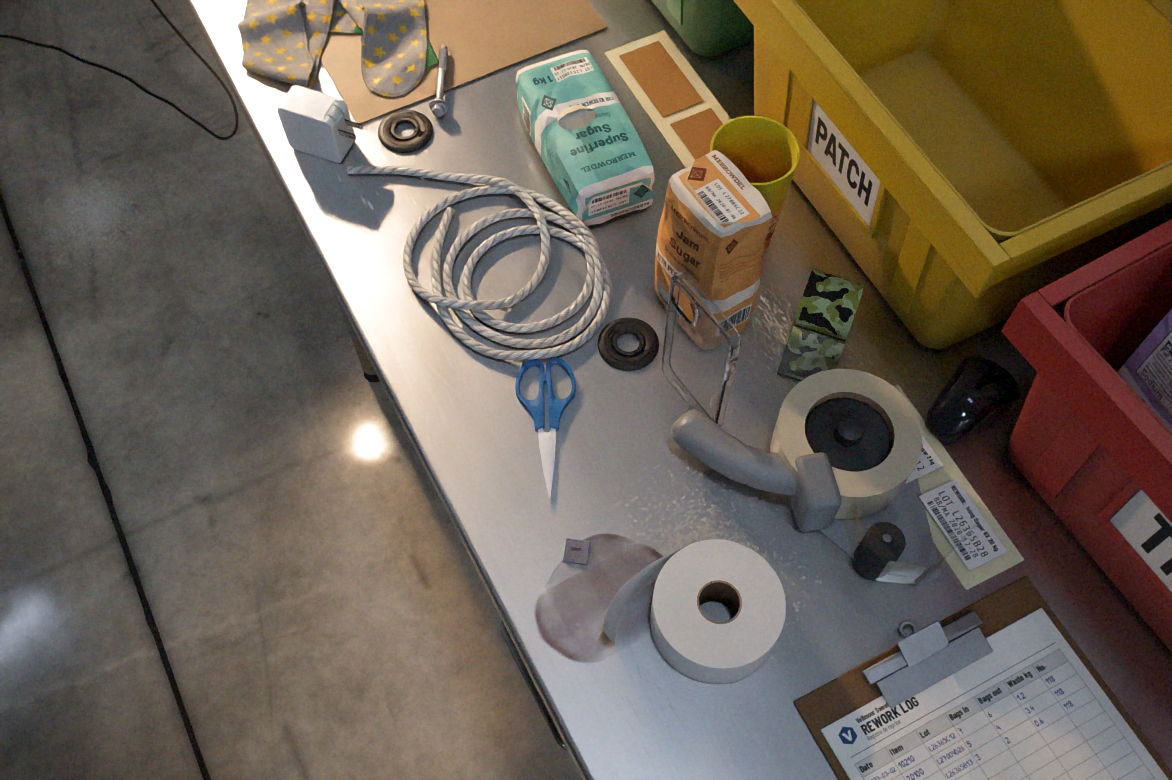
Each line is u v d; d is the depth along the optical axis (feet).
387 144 3.802
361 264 3.580
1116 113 3.355
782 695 2.916
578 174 3.500
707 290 3.152
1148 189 2.808
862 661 2.959
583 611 3.024
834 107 3.065
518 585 3.062
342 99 3.920
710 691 2.922
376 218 3.669
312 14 4.057
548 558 3.099
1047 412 2.903
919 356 3.411
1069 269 3.291
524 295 3.492
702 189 2.979
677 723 2.882
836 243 3.616
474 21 4.091
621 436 3.281
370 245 3.616
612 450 3.259
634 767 2.830
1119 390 2.531
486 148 3.812
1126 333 3.061
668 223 3.127
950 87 3.923
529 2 4.138
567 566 3.088
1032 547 3.113
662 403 3.334
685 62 3.999
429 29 4.072
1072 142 3.547
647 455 3.251
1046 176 3.698
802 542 3.120
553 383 3.368
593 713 2.895
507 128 3.855
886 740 2.845
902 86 3.926
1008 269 2.758
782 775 2.820
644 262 3.582
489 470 3.229
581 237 3.562
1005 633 2.978
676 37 4.062
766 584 2.895
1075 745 2.839
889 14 3.776
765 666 2.953
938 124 3.841
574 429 3.293
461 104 3.908
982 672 2.928
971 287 2.822
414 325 3.469
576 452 3.256
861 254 3.495
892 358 3.408
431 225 3.655
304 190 3.726
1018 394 3.275
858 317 3.479
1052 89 3.543
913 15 3.840
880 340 3.439
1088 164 3.521
